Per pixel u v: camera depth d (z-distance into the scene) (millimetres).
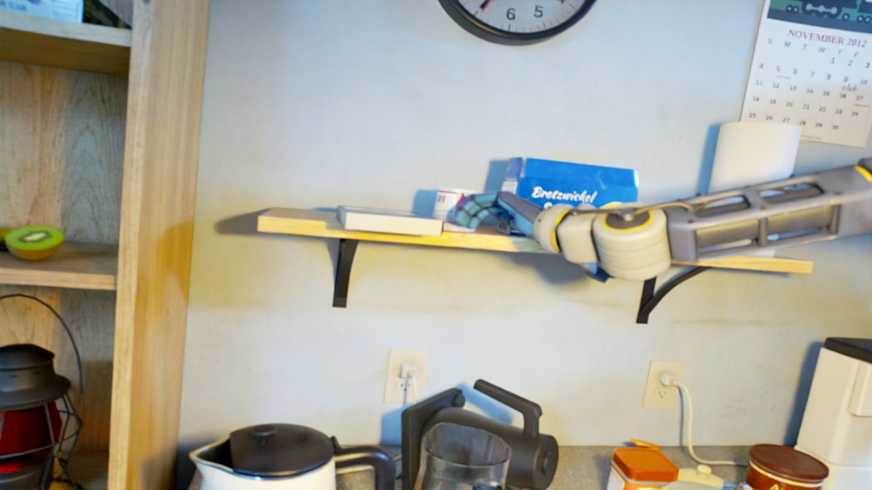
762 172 851
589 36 987
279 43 897
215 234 928
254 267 949
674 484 691
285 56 902
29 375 711
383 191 967
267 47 894
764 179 851
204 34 848
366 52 923
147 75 609
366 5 911
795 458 891
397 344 1019
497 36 918
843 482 915
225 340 961
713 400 1167
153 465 809
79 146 851
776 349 1174
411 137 960
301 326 981
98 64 755
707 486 703
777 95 1067
